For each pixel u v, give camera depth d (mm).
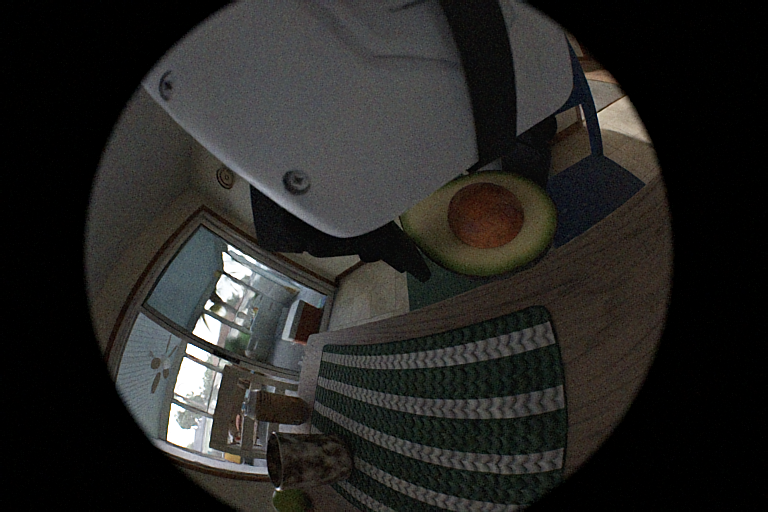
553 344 72
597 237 68
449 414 98
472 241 73
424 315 187
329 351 283
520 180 62
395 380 159
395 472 78
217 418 259
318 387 245
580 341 56
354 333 265
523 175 61
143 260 555
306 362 332
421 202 109
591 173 213
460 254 81
